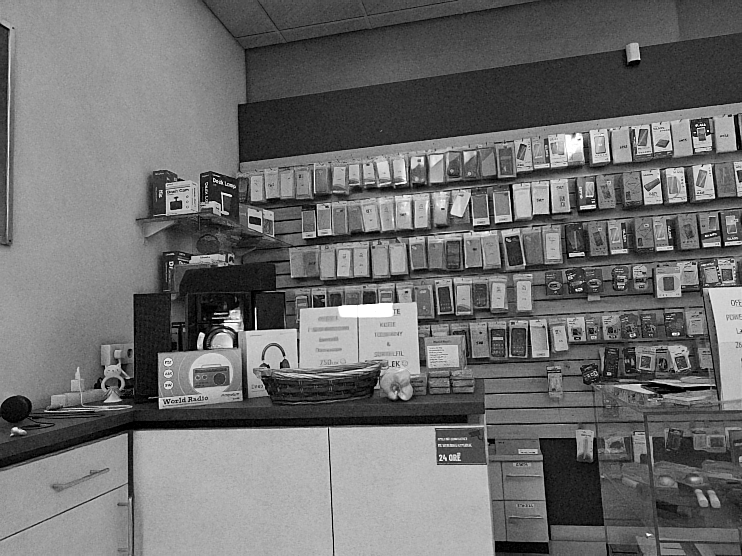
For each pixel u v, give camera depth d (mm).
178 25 2880
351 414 1494
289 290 3343
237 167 3476
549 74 3154
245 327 1925
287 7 3276
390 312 1911
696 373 2844
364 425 1528
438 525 1437
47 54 1962
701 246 2819
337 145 3383
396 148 3282
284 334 1874
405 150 3270
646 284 2834
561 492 2947
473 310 3106
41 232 1878
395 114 3323
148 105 2559
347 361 1877
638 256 2952
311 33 3577
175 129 2778
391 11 3396
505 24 3374
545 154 3005
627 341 2926
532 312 3039
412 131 3292
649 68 3044
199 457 1590
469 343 3095
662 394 1520
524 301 2965
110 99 2290
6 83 1771
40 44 1933
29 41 1885
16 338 1747
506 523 2756
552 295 3025
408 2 3290
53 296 1910
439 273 3164
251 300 1955
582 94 3106
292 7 3279
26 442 1243
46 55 1957
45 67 1949
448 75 3276
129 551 1533
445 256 3102
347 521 1486
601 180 2945
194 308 1875
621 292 2954
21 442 1230
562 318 3004
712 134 2928
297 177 3292
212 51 3247
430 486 1450
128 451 1669
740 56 2953
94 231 2138
